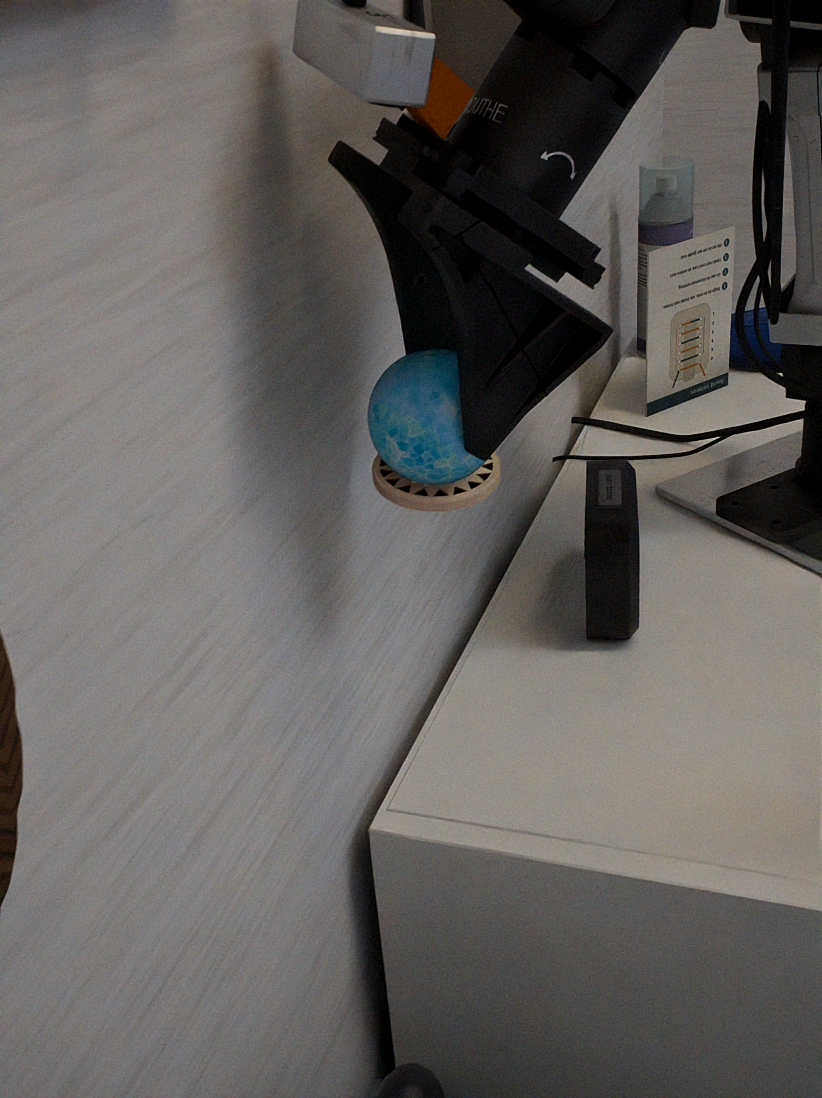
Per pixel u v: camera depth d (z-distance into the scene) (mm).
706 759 712
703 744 724
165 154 457
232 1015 576
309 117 569
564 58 497
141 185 444
